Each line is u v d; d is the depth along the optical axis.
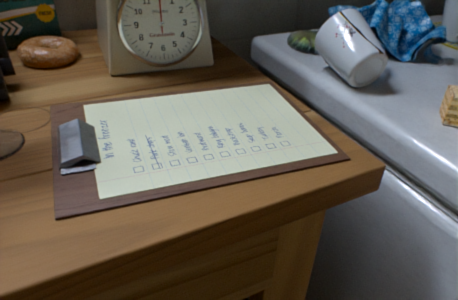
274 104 0.549
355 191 0.455
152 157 0.428
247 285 0.491
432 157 0.492
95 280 0.325
